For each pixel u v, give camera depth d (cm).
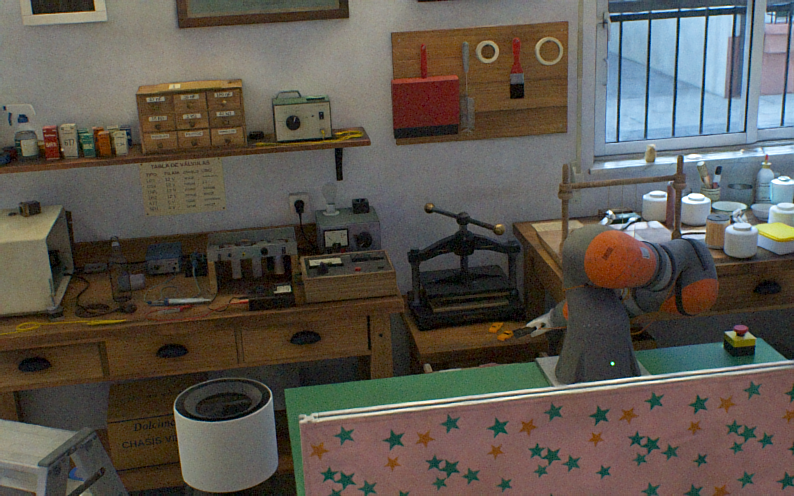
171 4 365.6
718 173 402.5
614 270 276.6
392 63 383.3
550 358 311.1
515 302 384.4
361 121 388.9
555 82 393.0
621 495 178.1
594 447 174.3
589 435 173.4
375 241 377.4
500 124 395.2
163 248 379.4
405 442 168.3
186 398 258.8
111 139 369.8
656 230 377.0
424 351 360.4
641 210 417.1
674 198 393.7
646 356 313.6
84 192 382.5
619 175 410.9
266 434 254.6
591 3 387.1
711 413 175.7
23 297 338.8
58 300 348.7
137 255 388.9
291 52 377.0
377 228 375.9
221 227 394.3
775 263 356.4
